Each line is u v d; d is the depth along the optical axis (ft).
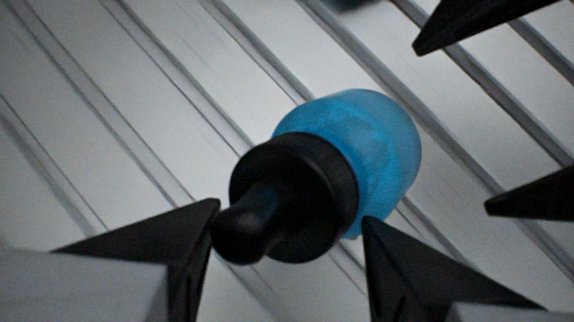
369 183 0.425
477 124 0.738
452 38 0.378
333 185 0.349
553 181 0.302
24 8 0.804
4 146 0.705
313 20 0.772
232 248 0.312
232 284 0.669
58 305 0.167
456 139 0.735
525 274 0.685
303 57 0.756
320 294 0.670
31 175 0.696
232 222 0.309
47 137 0.711
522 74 0.762
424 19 0.794
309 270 0.677
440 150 0.726
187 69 0.744
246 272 0.712
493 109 0.745
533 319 0.199
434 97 0.747
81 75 0.778
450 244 0.704
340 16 0.775
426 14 0.784
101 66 0.741
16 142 0.712
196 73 0.743
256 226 0.309
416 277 0.279
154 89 0.735
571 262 0.706
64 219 0.683
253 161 0.377
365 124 0.426
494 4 0.344
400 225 0.697
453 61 0.764
